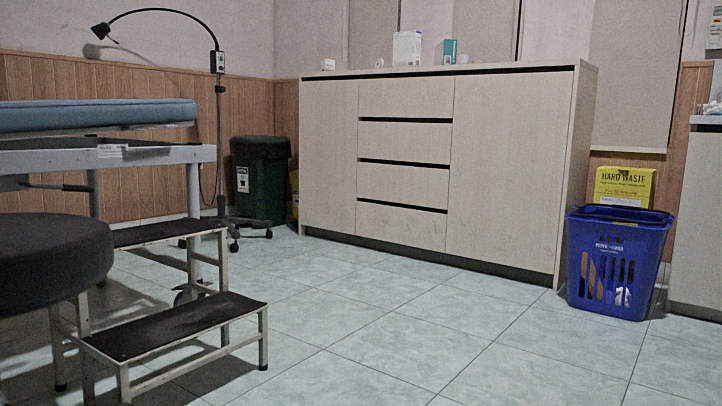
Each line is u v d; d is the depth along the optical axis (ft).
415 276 7.326
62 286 2.056
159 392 4.078
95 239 2.268
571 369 4.639
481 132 7.161
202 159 5.057
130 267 7.411
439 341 5.163
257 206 10.087
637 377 4.521
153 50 9.130
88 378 3.706
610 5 7.191
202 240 9.147
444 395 4.141
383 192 8.353
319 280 7.031
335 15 10.339
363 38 9.886
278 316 5.712
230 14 10.429
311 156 9.248
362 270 7.553
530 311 6.060
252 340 4.310
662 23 6.837
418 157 7.852
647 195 6.666
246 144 9.843
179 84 9.629
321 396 4.079
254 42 11.051
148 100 4.559
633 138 7.226
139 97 8.993
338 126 8.761
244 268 7.504
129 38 8.737
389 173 8.229
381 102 8.144
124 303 5.987
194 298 5.036
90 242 2.216
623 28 7.129
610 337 5.368
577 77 6.289
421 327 5.504
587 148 7.281
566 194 6.555
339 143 8.797
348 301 6.241
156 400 3.962
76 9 7.974
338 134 8.785
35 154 3.803
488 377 4.454
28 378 4.242
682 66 6.797
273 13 11.401
